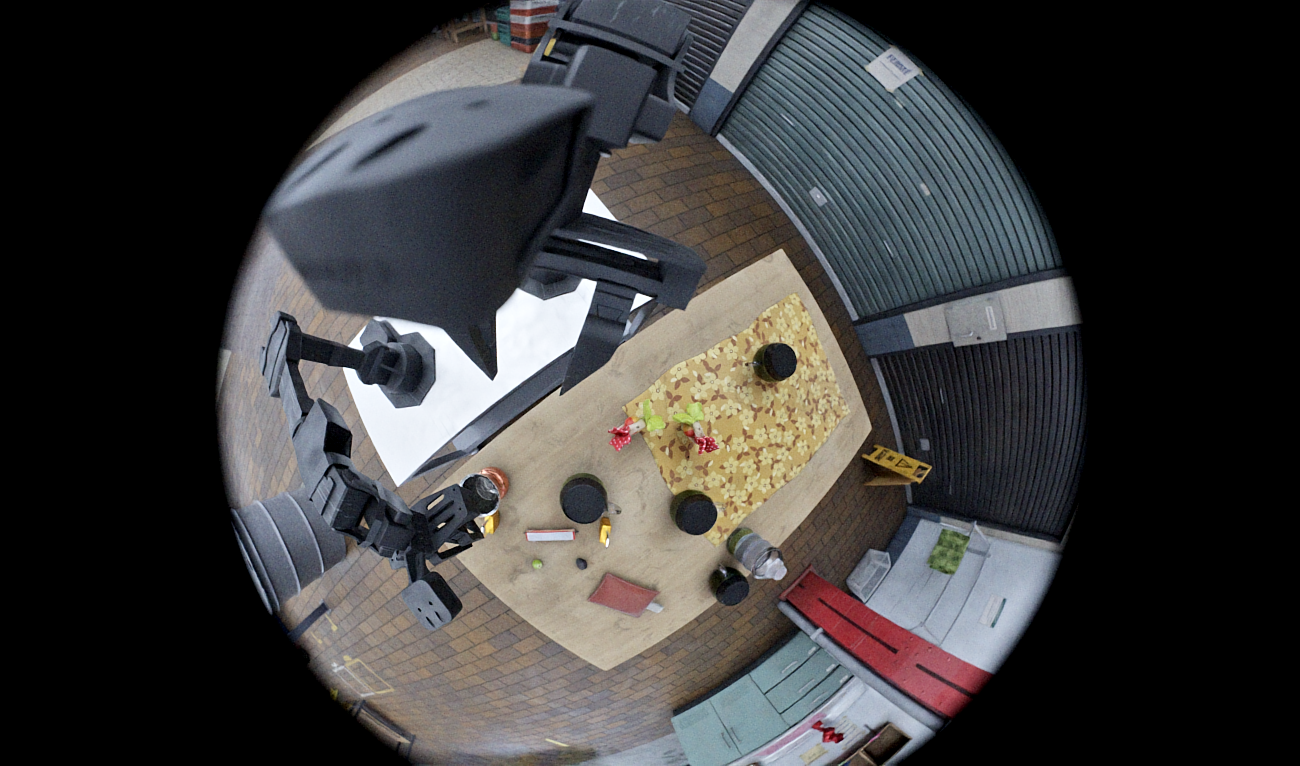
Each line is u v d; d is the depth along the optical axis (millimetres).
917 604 1238
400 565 175
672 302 118
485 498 435
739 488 618
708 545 599
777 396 646
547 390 1072
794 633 1647
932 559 1235
